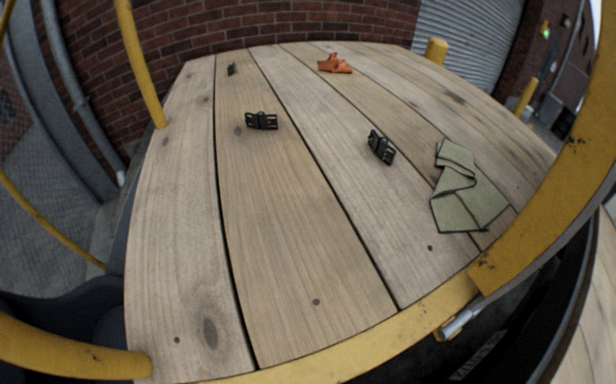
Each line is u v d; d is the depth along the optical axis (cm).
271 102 57.3
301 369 19.6
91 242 109.4
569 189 9.2
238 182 37.4
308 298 25.4
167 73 98.7
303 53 96.0
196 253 28.2
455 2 140.9
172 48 88.8
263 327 22.7
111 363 10.7
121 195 87.6
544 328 24.7
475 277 21.8
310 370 19.6
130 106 100.0
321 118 52.1
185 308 23.0
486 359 42.6
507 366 24.7
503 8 145.0
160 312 21.9
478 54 210.4
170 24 77.3
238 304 25.7
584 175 7.5
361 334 22.5
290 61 85.4
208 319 22.5
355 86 67.6
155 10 66.2
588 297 18.2
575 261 33.0
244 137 46.1
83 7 35.8
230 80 70.2
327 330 22.8
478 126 58.6
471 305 23.3
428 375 75.6
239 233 30.9
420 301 24.9
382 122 52.6
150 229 30.0
